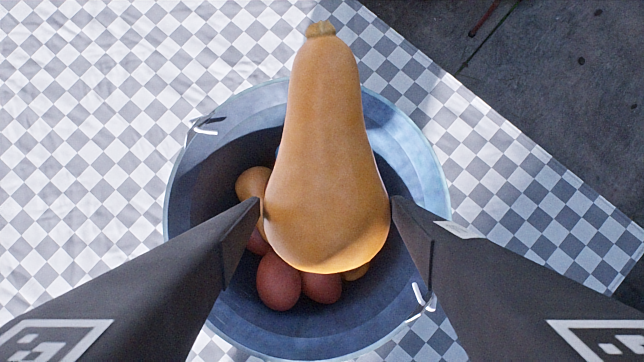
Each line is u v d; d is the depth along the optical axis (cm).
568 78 144.6
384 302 42.7
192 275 9.5
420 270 13.0
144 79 67.0
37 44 68.4
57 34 68.6
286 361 37.4
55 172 65.0
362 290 50.0
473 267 9.2
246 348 37.7
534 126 142.3
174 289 8.5
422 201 43.4
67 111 66.5
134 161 64.9
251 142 50.6
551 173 63.1
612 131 141.4
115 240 63.1
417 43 147.9
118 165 64.9
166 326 7.9
